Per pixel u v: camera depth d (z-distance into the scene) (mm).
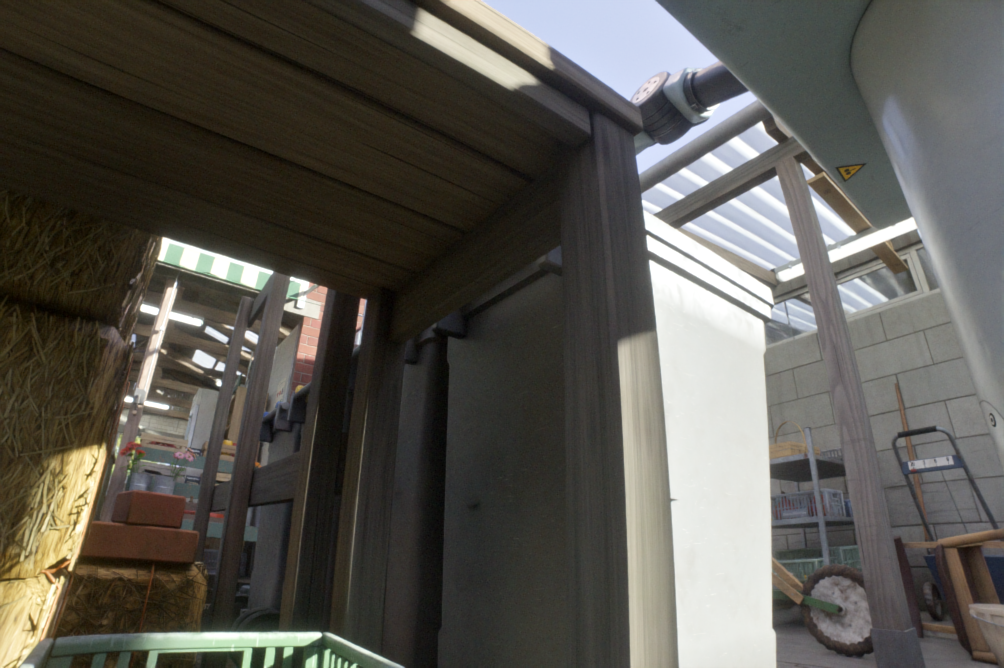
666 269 805
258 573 1795
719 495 740
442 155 575
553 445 718
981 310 231
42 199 632
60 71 448
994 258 221
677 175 2961
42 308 650
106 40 419
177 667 937
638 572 340
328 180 615
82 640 457
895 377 3286
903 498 3048
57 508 582
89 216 702
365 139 551
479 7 425
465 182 618
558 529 665
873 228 2903
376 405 790
